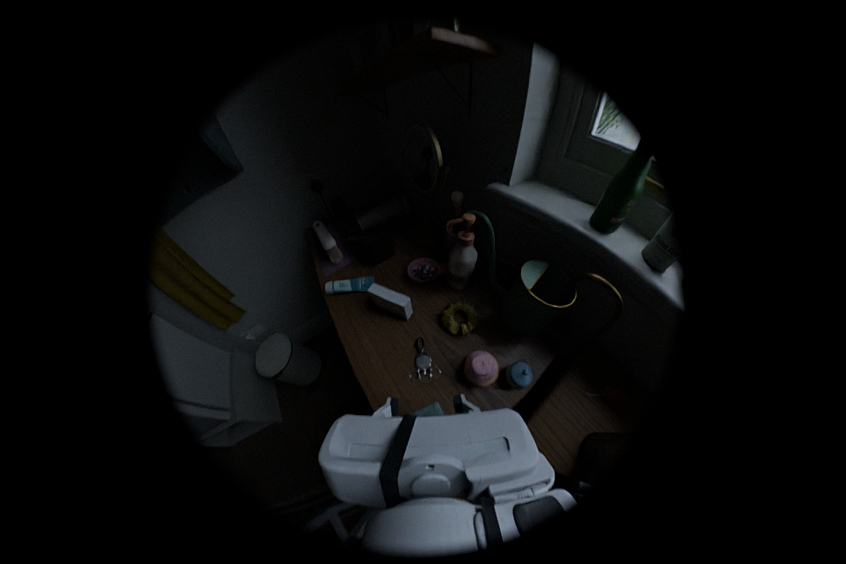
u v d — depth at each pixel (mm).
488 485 86
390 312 392
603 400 210
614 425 177
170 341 399
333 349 1102
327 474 90
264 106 335
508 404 252
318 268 512
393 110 461
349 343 352
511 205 308
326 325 1173
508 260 436
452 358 316
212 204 411
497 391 269
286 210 609
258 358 713
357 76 270
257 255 636
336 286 417
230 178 407
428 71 276
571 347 365
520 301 276
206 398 451
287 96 354
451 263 361
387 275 464
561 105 213
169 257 328
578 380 244
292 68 298
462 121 314
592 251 214
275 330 941
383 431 139
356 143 597
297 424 802
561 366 324
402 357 326
